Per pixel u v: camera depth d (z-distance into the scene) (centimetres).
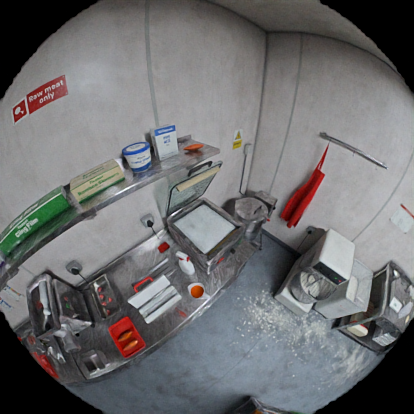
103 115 49.5
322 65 62.7
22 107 17.1
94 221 71.9
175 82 63.4
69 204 43.3
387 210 72.9
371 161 73.5
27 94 15.8
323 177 109.2
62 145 42.0
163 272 96.0
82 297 70.4
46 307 33.8
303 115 102.6
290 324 124.0
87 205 45.0
